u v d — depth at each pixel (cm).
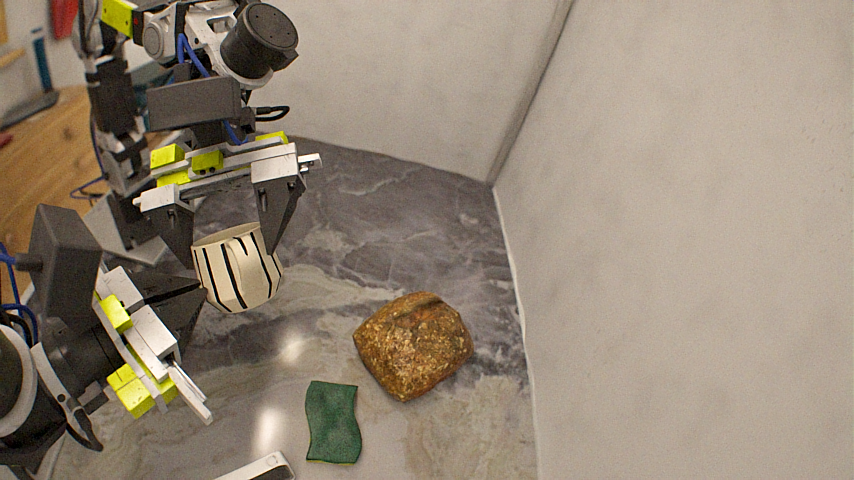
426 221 72.4
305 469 35.2
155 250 51.0
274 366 43.8
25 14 52.7
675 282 25.4
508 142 79.3
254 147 26.9
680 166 25.8
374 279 58.3
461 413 44.2
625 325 31.9
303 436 38.1
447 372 43.4
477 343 53.1
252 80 26.6
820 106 7.0
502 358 51.9
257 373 42.5
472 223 75.5
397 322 44.3
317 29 65.6
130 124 42.2
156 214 26.2
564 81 54.5
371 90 76.0
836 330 6.6
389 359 41.6
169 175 27.2
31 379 10.8
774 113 12.6
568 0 49.8
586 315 40.2
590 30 44.3
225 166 26.4
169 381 19.1
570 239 48.2
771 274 13.9
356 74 72.9
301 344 47.1
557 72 58.0
